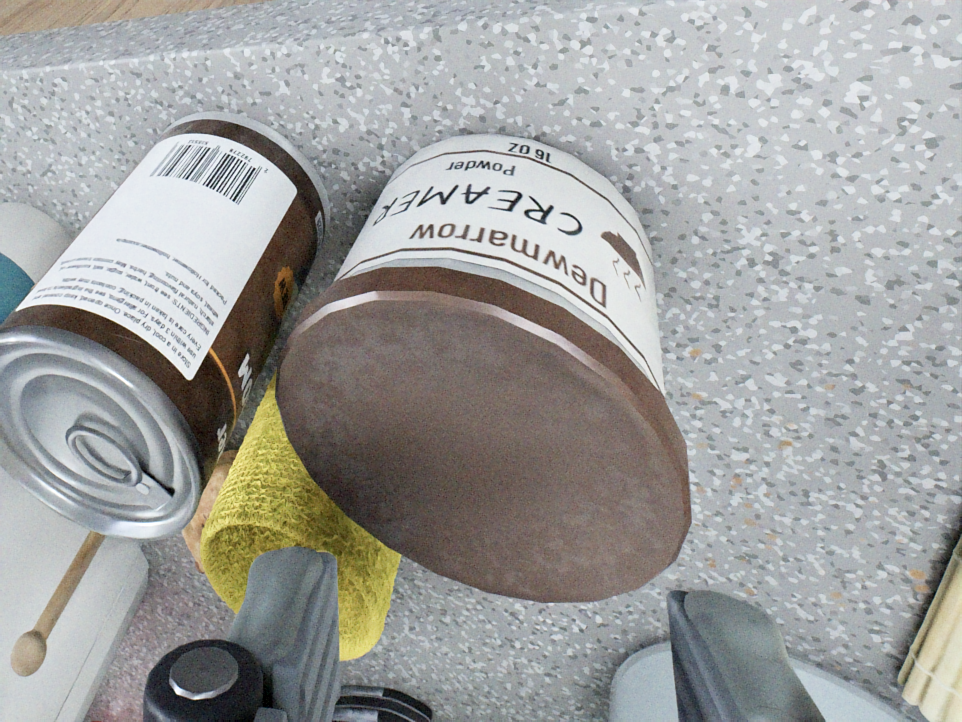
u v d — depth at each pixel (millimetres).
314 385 241
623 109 262
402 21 285
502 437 223
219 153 299
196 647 119
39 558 441
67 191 373
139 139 343
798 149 248
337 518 288
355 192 315
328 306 225
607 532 224
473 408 222
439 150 280
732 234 268
